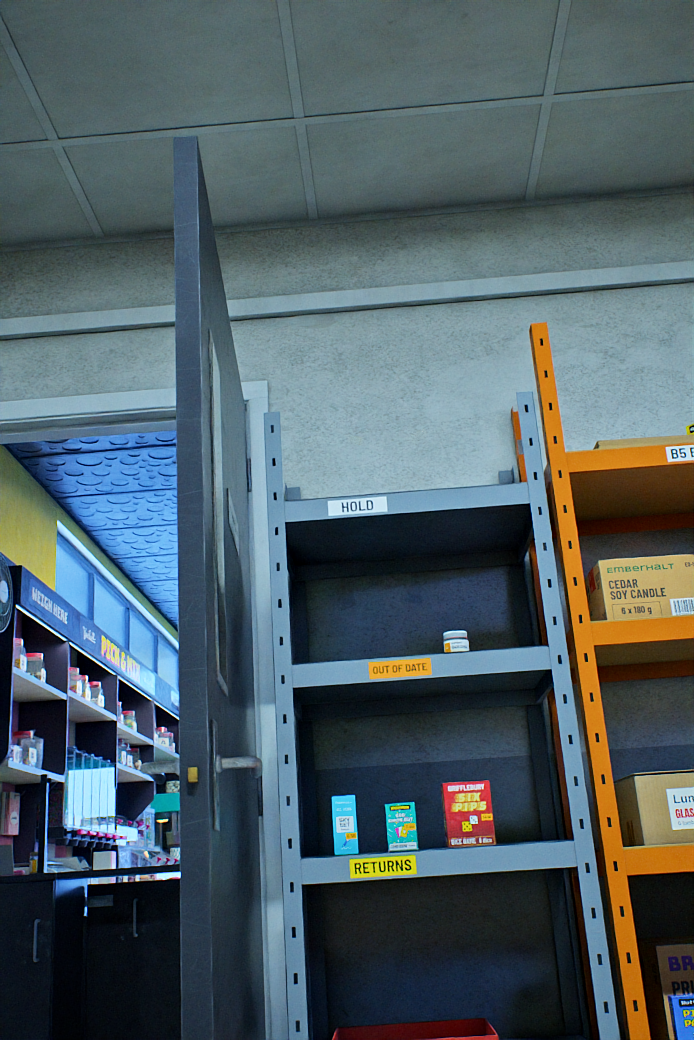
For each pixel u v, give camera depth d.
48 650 5.270
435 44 2.312
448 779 2.376
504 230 2.846
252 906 2.038
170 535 6.808
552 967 2.236
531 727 2.391
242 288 2.832
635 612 2.081
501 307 2.768
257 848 2.273
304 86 2.408
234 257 2.865
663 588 2.096
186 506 1.518
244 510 2.457
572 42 2.333
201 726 1.412
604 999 1.794
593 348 2.714
